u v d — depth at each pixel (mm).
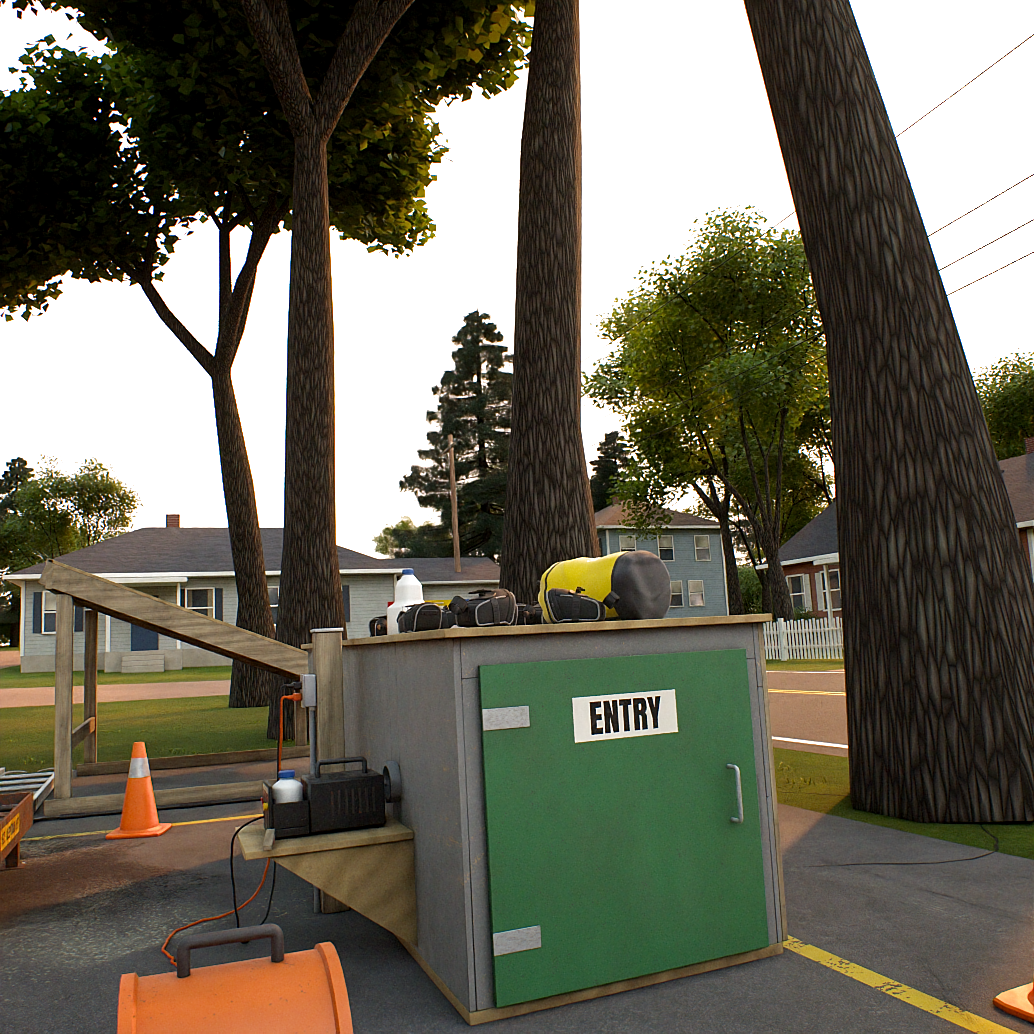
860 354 4262
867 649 4068
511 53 14417
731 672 2352
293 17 11512
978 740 3645
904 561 3943
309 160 9191
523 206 9437
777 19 4739
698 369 27824
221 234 16211
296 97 9055
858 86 4493
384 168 15217
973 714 3675
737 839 2282
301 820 2413
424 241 20557
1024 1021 1802
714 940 2213
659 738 2240
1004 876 2843
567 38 9895
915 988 2018
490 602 2205
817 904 2699
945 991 1988
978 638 3724
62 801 4979
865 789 4007
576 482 8546
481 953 2004
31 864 3745
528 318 8987
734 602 47048
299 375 9174
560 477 8529
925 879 2879
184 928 2769
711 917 2220
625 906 2135
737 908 2252
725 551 47519
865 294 4290
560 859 2090
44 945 2645
